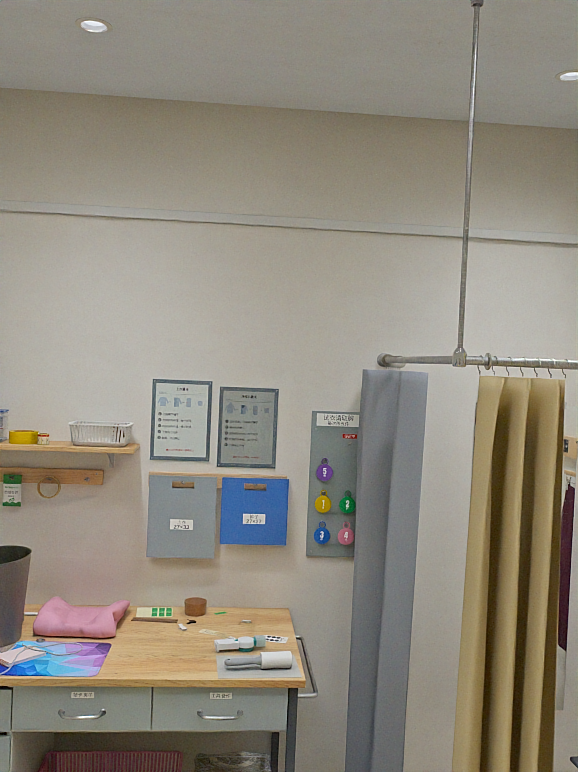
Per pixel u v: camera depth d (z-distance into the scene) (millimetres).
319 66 2659
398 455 2875
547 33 2324
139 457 3103
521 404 2047
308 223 3110
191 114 3078
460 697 2149
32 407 3061
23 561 2653
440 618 3232
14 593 2628
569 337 3241
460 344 2122
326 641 3193
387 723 2895
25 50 2631
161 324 3094
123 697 2430
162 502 3078
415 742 3240
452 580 3231
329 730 3206
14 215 3032
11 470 3042
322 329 3151
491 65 2585
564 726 3294
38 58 2697
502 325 3215
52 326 3058
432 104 2993
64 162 3042
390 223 3139
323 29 2363
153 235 3080
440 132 3166
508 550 2079
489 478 2115
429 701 3239
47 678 2389
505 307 3213
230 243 3107
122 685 2409
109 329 3077
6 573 2588
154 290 3088
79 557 3096
